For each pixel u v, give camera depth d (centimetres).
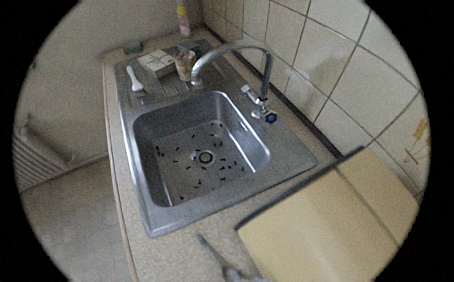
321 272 22.8
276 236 27.9
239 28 68.5
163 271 35.3
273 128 55.2
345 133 43.3
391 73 27.5
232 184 45.6
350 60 34.2
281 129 54.9
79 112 110.4
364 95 34.6
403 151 30.6
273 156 49.7
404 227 21.3
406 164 30.7
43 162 109.6
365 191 25.1
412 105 25.9
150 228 40.1
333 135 47.4
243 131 61.3
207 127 76.1
